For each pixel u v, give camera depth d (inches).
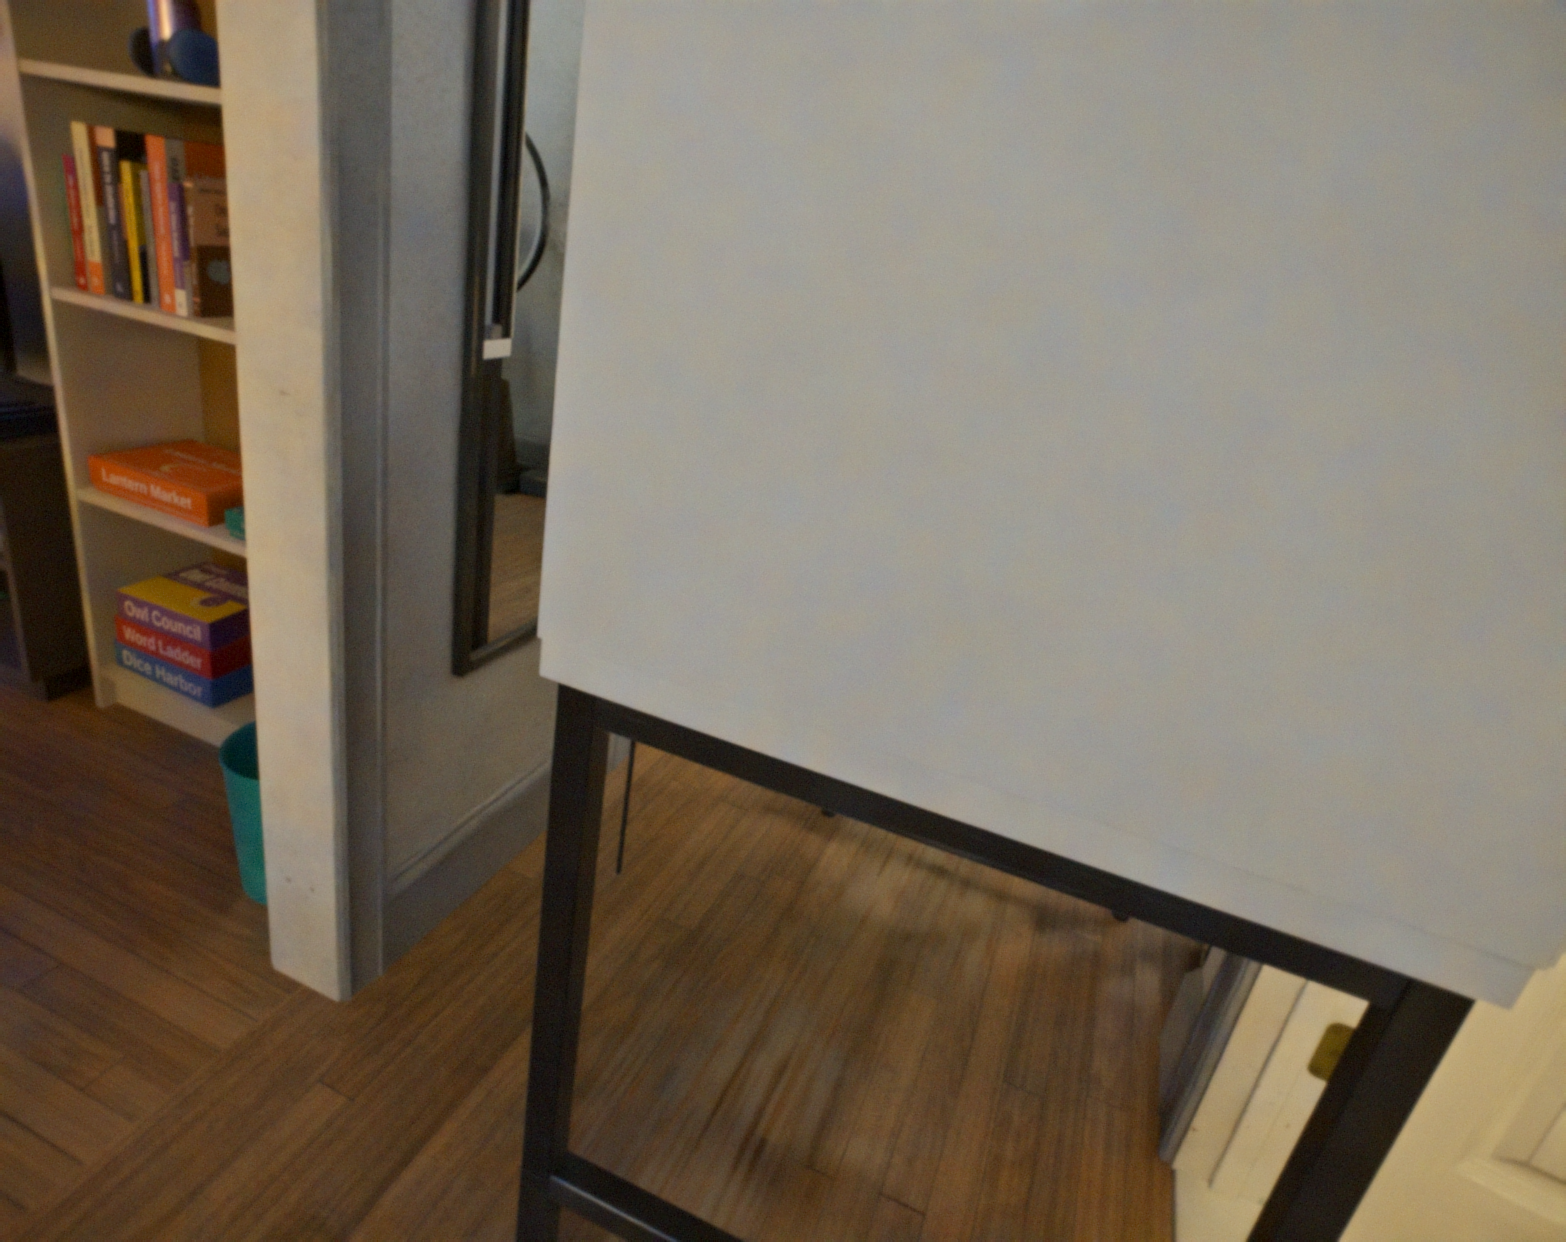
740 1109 48.98
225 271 59.54
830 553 22.74
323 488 40.31
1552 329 16.41
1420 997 21.33
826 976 58.63
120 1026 47.98
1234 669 20.08
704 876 65.67
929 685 22.82
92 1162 41.70
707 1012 54.59
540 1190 35.78
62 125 59.37
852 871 68.63
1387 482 18.00
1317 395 17.99
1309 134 16.82
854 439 21.67
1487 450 17.26
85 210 59.57
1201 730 20.73
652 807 72.17
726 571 23.95
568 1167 35.72
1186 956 65.37
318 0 33.54
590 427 24.15
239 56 35.36
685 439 23.26
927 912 65.66
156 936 53.54
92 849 59.06
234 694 70.35
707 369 22.48
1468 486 17.54
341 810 46.64
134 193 58.06
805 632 23.64
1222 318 18.19
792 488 22.60
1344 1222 23.72
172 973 51.39
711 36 20.12
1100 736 21.62
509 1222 41.90
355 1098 46.25
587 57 21.26
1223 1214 47.40
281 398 39.70
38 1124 42.90
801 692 24.20
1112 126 17.90
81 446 65.94
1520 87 15.63
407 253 40.91
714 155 20.88
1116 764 21.68
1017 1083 53.18
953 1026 56.38
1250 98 16.98
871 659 23.19
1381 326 17.29
